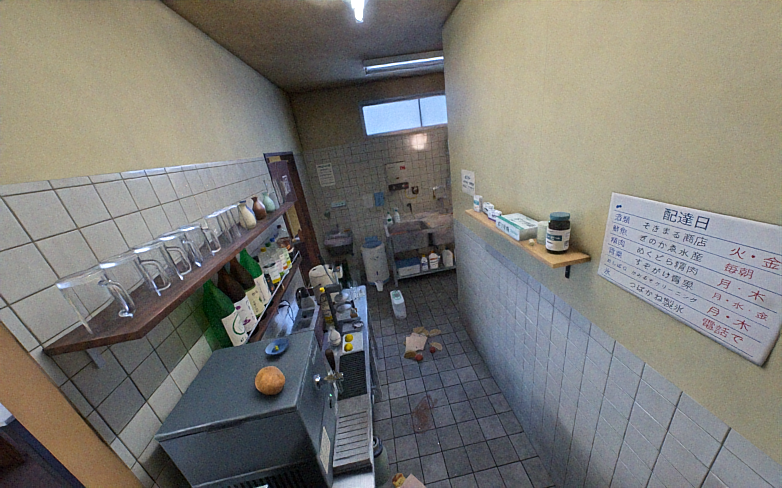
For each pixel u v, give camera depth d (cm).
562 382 126.7
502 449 171.9
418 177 384.2
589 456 116.9
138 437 74.4
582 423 117.5
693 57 57.9
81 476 69.4
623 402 93.2
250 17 142.3
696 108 58.9
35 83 65.2
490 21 132.0
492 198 164.3
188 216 110.9
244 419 75.2
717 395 64.8
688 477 75.4
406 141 364.3
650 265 75.1
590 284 98.5
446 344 264.5
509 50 121.1
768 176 50.2
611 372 96.1
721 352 62.4
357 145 357.8
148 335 83.1
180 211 106.8
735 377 60.7
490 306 199.3
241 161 168.6
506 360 187.8
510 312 168.0
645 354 81.7
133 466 71.8
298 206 316.2
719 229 58.5
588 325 103.2
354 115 344.4
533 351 148.4
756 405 57.9
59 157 67.5
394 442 185.6
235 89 179.1
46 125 65.9
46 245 61.6
